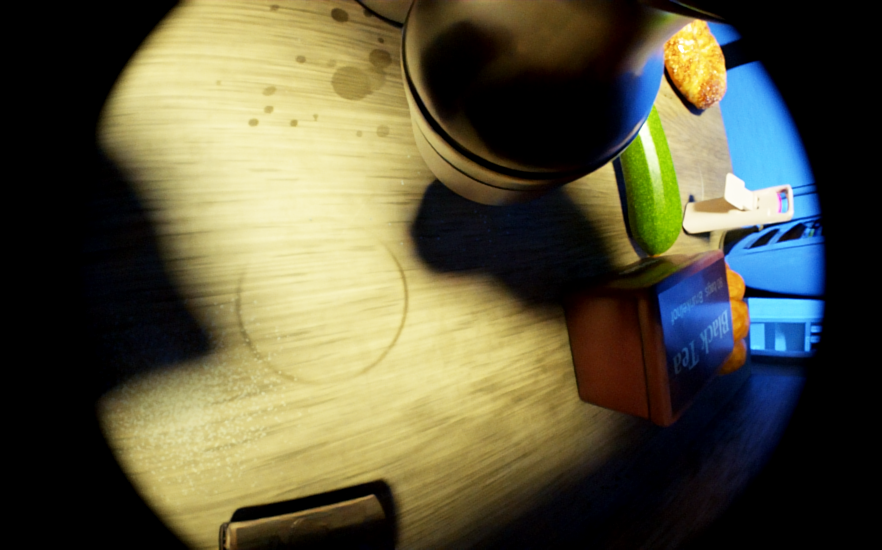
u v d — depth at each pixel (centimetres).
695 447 30.2
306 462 13.3
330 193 14.5
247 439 12.2
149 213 11.0
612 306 18.5
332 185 14.6
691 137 35.7
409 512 15.5
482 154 5.4
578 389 22.0
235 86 12.7
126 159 10.6
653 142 22.3
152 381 10.7
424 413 16.2
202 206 12.0
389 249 15.8
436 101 5.1
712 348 20.4
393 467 15.2
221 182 12.3
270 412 12.8
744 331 27.7
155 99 11.1
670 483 25.9
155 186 11.1
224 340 12.1
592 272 23.7
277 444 12.8
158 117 11.2
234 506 11.7
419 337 16.4
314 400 13.7
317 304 14.0
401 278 16.0
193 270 11.7
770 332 154.4
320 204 14.3
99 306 9.9
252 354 12.6
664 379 16.7
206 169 12.1
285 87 13.7
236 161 12.6
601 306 19.1
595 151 5.2
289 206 13.6
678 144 33.4
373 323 15.2
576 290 20.8
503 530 18.4
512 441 19.0
